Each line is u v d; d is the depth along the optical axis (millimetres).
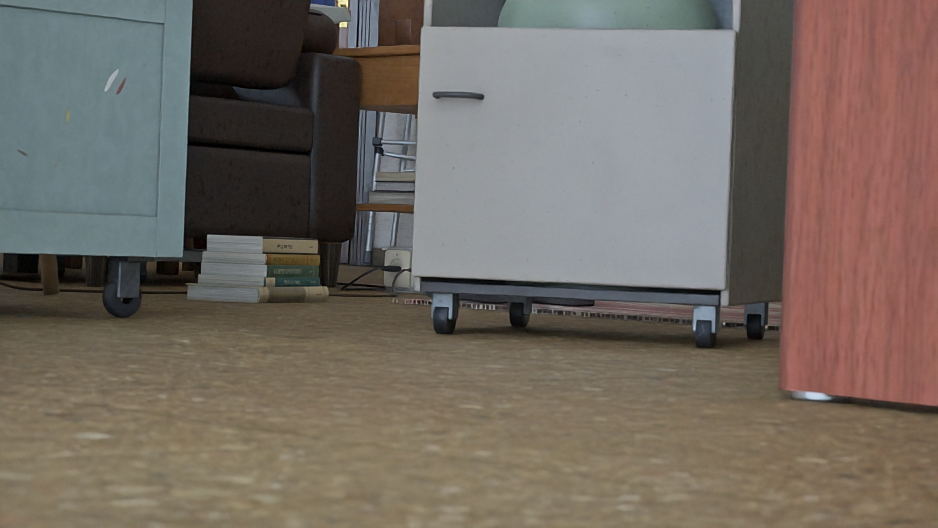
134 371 1944
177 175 3011
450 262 2863
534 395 1844
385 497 1094
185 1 3010
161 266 5617
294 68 4868
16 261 5262
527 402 1763
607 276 2799
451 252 2862
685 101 2769
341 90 4990
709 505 1115
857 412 1797
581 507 1085
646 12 2835
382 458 1282
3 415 1463
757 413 1743
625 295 2807
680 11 2858
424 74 2874
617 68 2796
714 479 1239
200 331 2721
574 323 3463
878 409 1840
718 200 2756
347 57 5047
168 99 2996
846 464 1357
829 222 1891
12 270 5273
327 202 4963
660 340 2980
